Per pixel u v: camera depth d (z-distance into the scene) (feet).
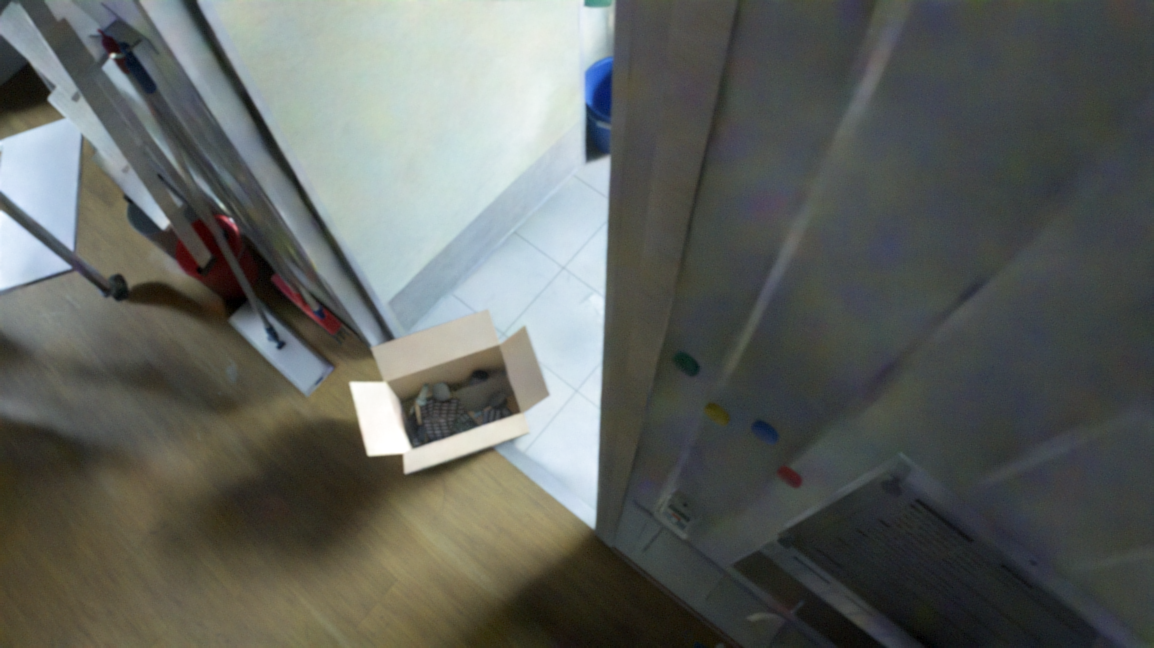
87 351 7.980
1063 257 0.949
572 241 8.417
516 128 6.989
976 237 1.045
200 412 7.719
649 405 2.797
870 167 1.093
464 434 6.880
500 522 7.317
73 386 7.826
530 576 7.129
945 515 1.776
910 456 1.708
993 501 1.588
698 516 3.424
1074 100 0.764
